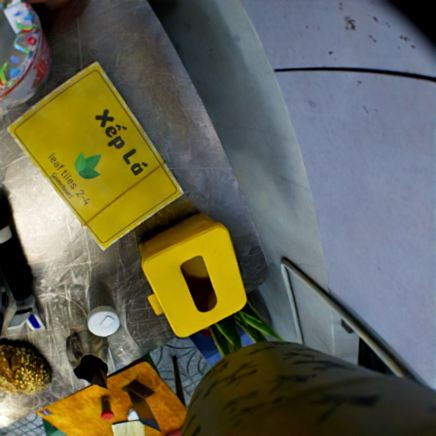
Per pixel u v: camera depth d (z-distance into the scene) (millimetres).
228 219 449
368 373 54
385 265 361
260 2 262
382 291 396
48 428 1303
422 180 223
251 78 416
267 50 329
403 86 178
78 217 344
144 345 520
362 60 203
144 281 459
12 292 372
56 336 460
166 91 337
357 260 433
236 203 440
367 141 275
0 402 496
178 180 399
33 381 443
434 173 201
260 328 824
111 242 371
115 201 348
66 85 268
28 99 285
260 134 515
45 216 369
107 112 296
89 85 276
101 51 290
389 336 423
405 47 145
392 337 414
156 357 1583
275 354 92
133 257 435
